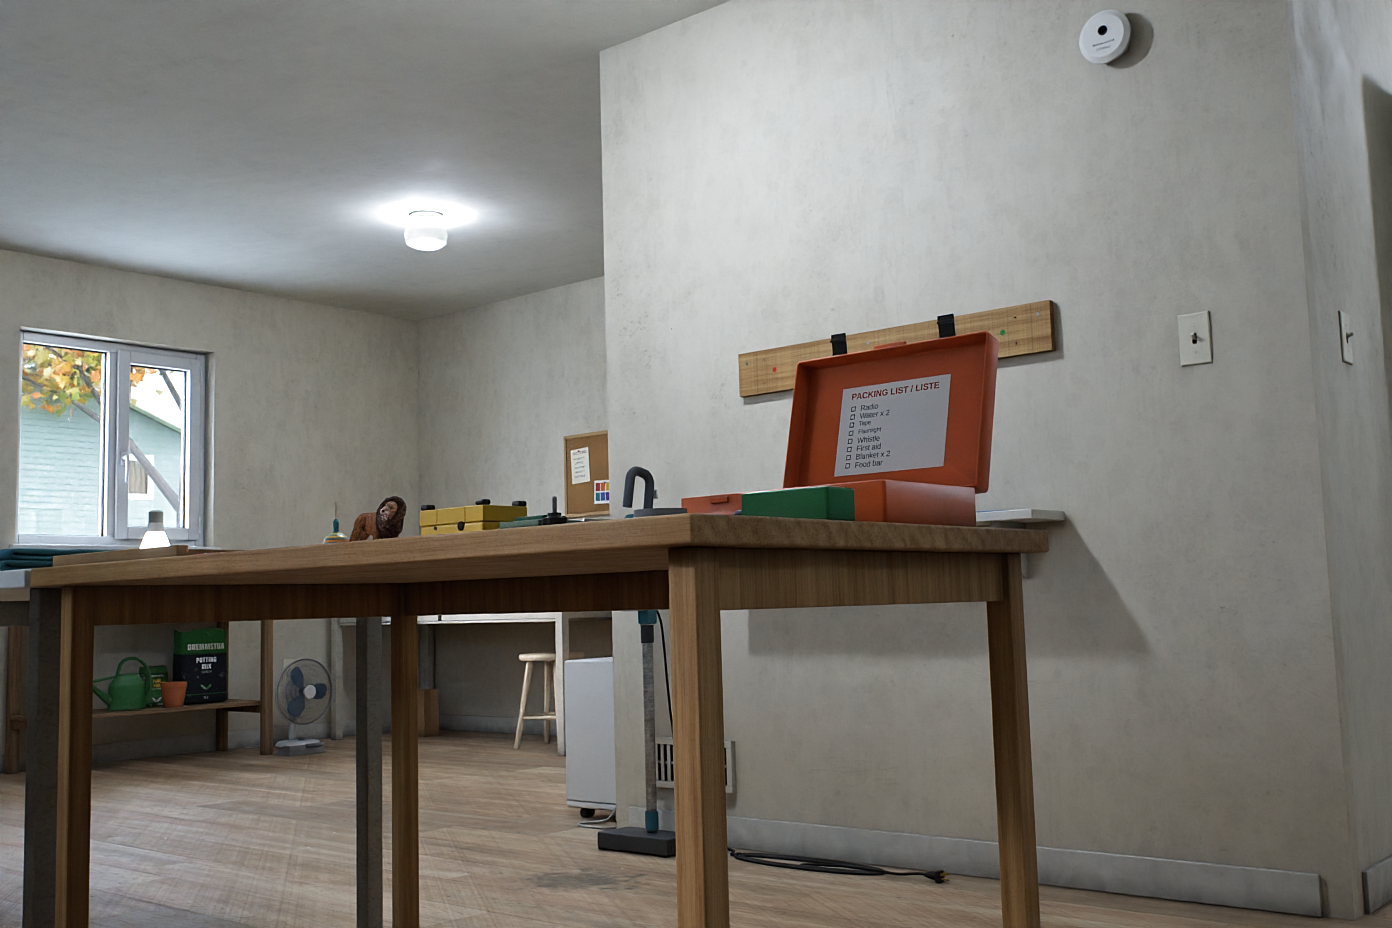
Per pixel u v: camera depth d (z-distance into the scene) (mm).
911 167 3572
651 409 4108
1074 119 3285
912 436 2150
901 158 3593
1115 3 3236
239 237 6358
